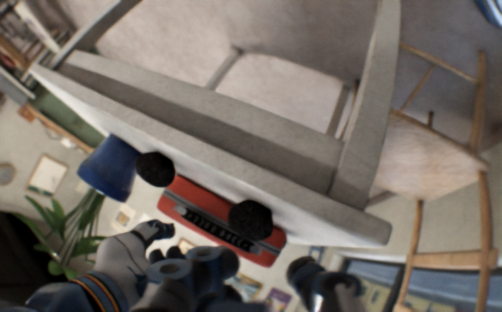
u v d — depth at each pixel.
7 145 1.590
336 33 0.747
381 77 0.255
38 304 0.094
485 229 0.293
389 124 0.429
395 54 0.271
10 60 1.455
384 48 0.276
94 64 0.332
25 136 1.790
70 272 0.295
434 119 0.813
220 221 0.380
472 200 0.645
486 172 0.345
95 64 0.331
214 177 0.231
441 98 0.703
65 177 2.544
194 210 0.379
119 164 0.394
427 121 0.780
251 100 1.502
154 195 3.124
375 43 0.282
